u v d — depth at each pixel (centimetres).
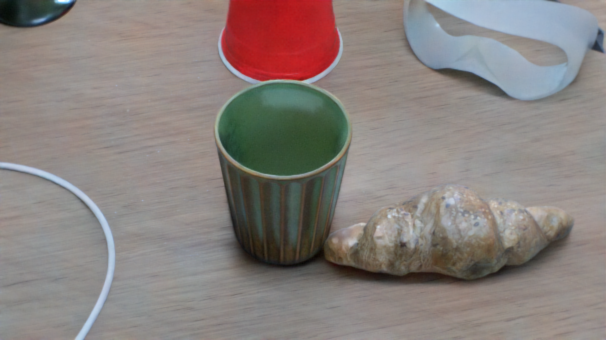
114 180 99.1
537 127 103.2
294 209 89.0
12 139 101.6
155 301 92.0
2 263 94.0
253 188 87.8
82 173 99.5
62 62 107.1
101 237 95.6
